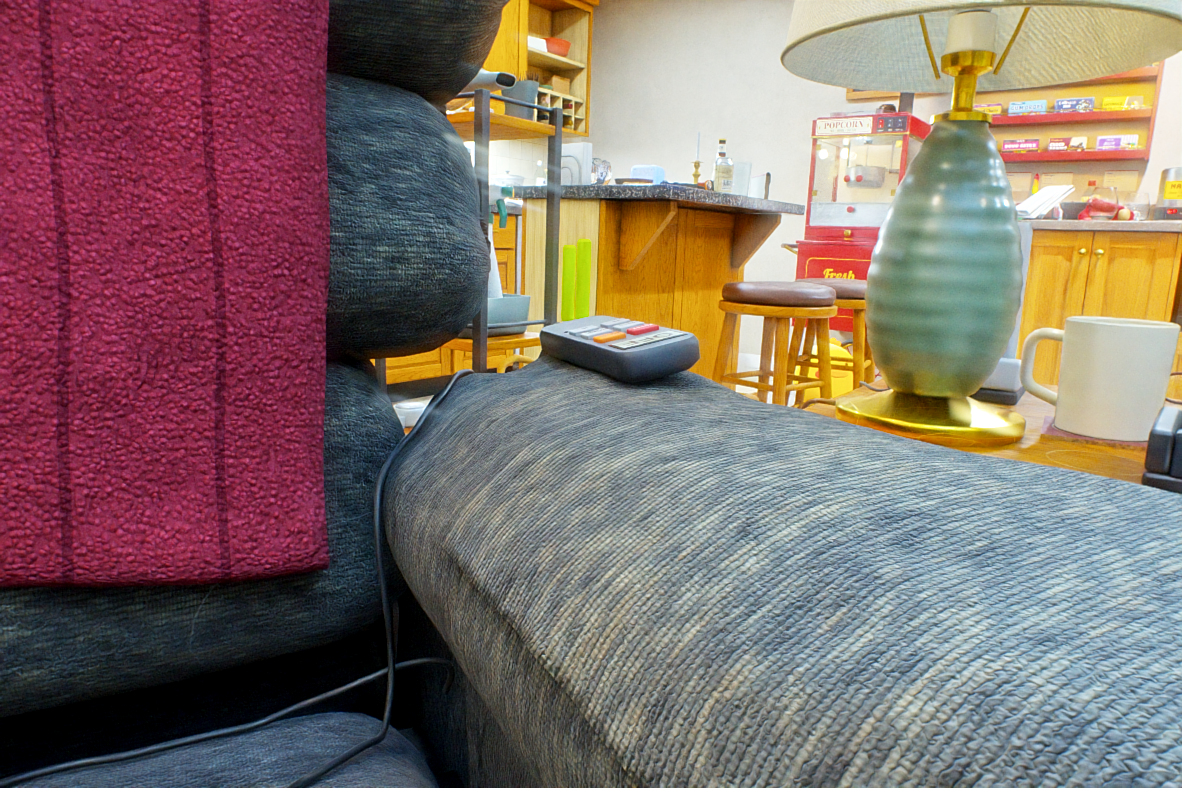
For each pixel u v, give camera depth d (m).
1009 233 0.653
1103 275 3.266
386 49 0.532
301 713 0.665
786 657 0.228
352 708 0.684
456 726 0.572
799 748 0.205
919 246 0.661
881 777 0.188
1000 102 3.910
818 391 3.669
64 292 0.399
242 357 0.442
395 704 0.717
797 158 4.538
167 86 0.419
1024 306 3.452
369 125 0.513
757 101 4.629
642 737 0.243
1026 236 0.850
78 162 0.404
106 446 0.411
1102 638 0.201
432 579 0.417
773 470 0.323
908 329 0.673
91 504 0.408
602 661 0.268
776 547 0.273
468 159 0.575
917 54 0.809
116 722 0.605
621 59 5.113
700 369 2.950
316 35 0.459
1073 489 0.307
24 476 0.395
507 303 1.364
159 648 0.446
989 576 0.239
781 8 4.478
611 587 0.287
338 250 0.478
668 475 0.335
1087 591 0.223
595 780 0.262
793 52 0.738
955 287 0.650
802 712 0.211
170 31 0.419
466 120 1.222
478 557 0.365
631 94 5.104
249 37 0.433
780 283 2.287
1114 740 0.170
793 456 0.340
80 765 0.416
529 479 0.384
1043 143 3.828
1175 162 3.556
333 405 0.512
